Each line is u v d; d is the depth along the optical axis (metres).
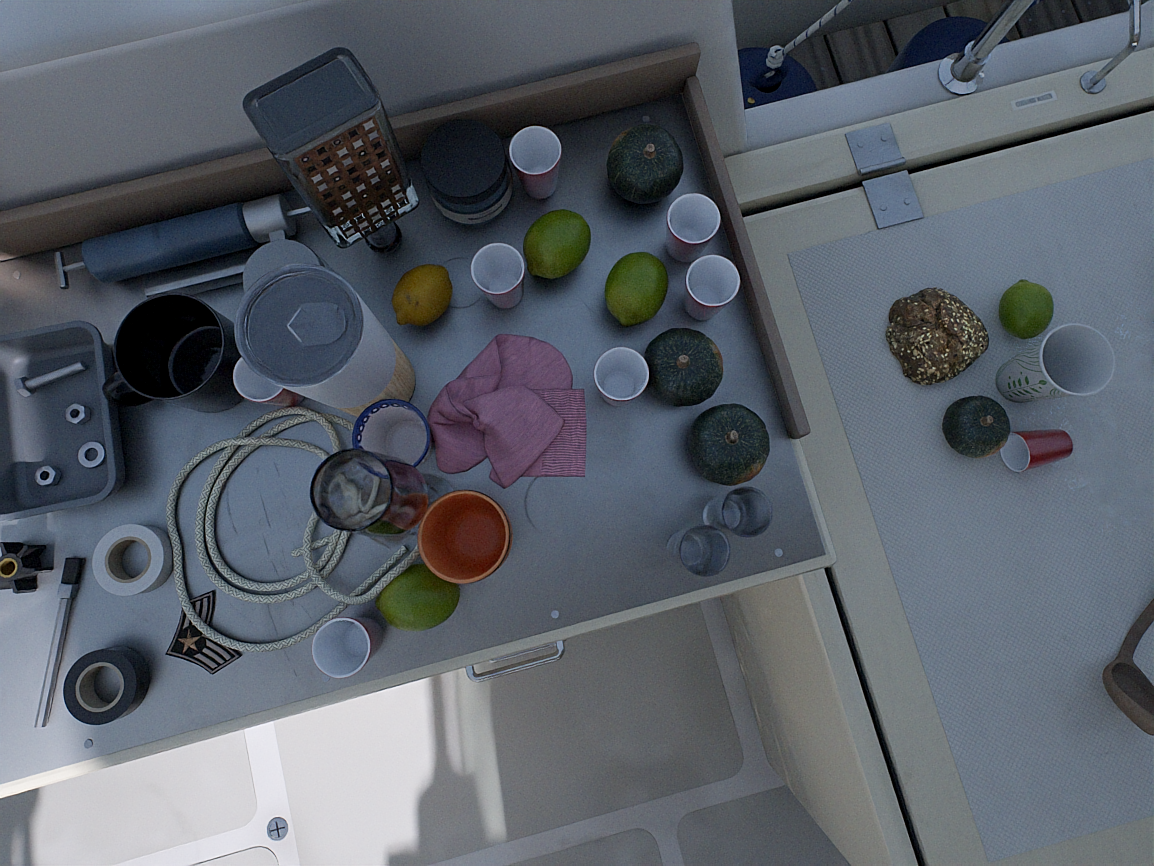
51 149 0.613
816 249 0.916
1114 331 0.897
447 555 0.638
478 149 0.659
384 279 0.703
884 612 0.847
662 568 0.659
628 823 1.428
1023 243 0.916
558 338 0.693
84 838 1.427
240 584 0.651
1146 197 0.925
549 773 1.441
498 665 1.474
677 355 0.642
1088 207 0.923
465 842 1.422
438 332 0.695
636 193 0.681
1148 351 0.893
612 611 0.653
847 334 0.898
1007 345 0.895
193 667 0.647
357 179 0.551
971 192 0.928
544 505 0.669
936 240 0.917
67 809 1.435
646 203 0.697
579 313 0.697
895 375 0.890
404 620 0.603
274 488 0.672
